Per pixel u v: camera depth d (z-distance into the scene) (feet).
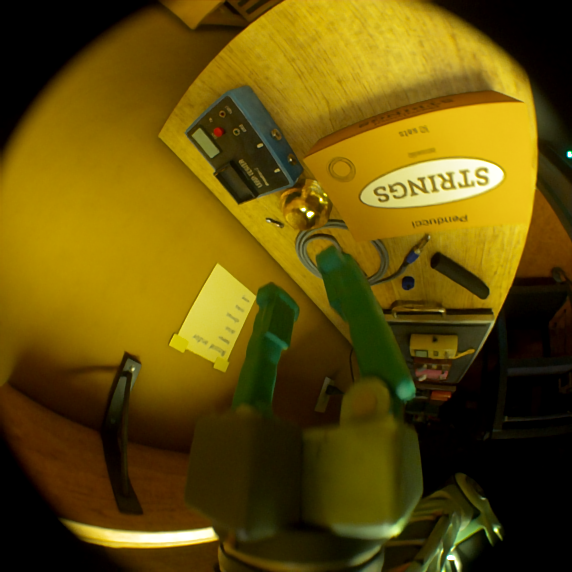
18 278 0.302
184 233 0.948
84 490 0.182
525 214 0.309
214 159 0.679
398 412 0.211
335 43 0.279
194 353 0.988
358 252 1.077
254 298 1.311
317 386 1.900
